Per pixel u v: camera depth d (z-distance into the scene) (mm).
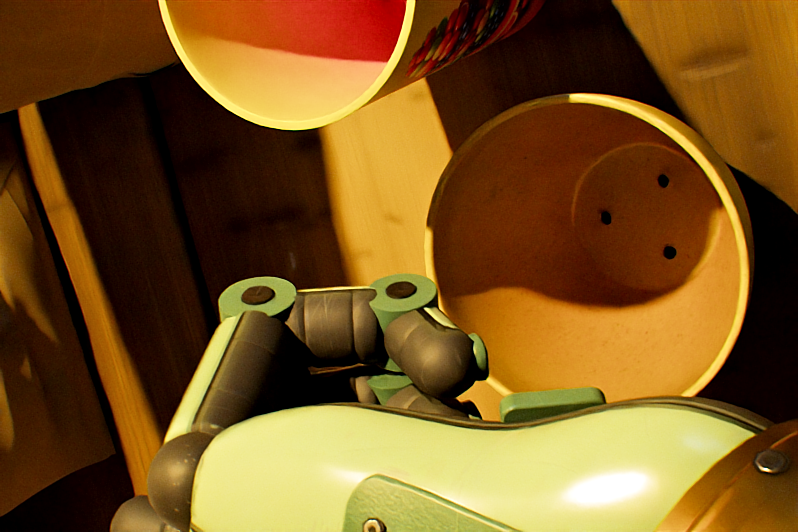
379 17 503
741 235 416
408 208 543
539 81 508
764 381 499
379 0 509
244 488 206
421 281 255
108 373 626
